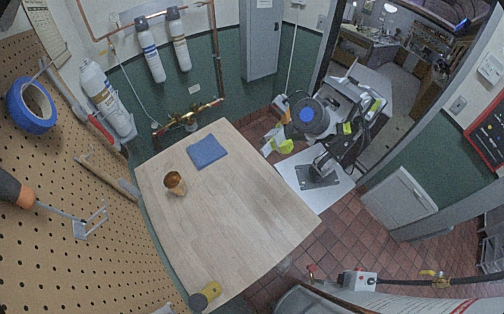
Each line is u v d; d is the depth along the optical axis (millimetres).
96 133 388
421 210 902
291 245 515
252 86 1642
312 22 973
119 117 567
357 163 1770
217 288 404
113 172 408
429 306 143
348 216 1426
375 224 1362
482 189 409
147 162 686
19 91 74
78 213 184
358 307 248
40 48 132
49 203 125
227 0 818
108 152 431
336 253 1240
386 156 1091
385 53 3245
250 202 600
